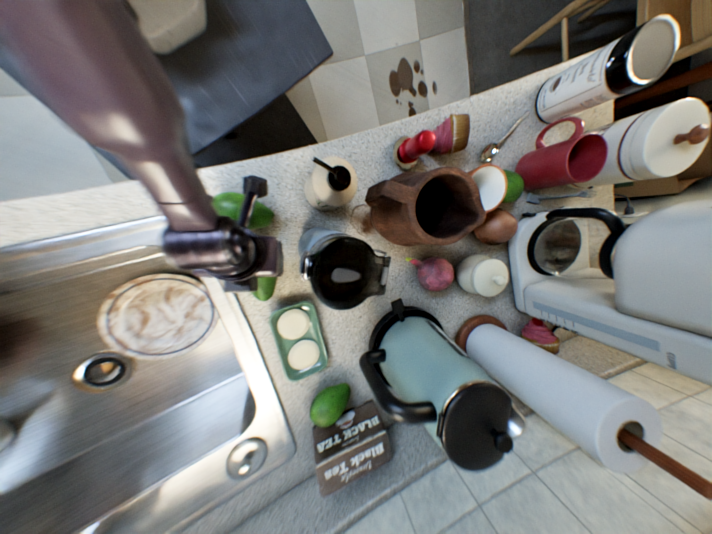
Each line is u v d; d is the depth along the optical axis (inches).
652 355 17.03
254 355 18.93
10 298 21.14
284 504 20.68
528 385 18.19
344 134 52.97
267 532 19.59
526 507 17.15
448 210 16.53
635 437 15.38
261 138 48.55
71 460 23.56
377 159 19.35
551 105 21.31
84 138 6.18
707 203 16.00
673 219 15.67
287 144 49.82
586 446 15.67
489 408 14.10
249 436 19.83
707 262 14.14
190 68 21.15
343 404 19.67
